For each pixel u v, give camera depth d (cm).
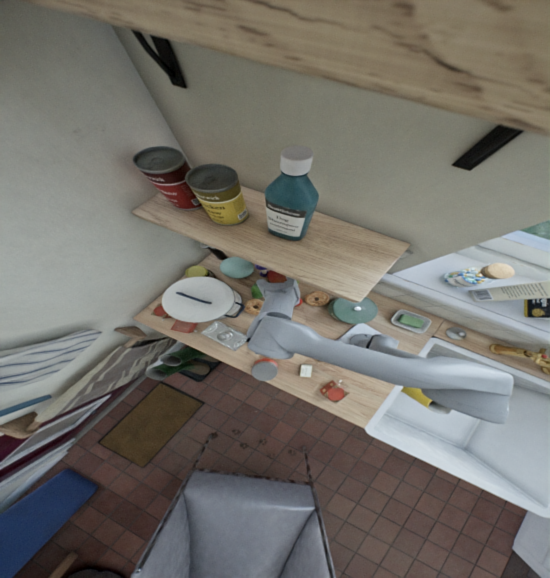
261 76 19.9
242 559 77.7
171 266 62.7
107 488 123.5
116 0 6.2
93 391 71.0
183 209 37.9
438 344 66.5
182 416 134.6
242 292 70.7
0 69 18.4
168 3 5.8
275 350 22.3
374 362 19.1
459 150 19.1
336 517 118.9
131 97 26.5
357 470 125.9
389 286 59.1
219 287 53.8
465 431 78.3
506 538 115.8
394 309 68.7
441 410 61.1
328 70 5.8
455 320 64.3
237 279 72.2
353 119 20.3
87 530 117.3
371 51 5.1
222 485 94.4
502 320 48.1
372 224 35.3
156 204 38.7
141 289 59.9
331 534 116.5
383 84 5.6
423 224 30.3
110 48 22.2
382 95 17.5
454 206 25.1
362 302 62.6
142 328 79.9
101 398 119.9
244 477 100.6
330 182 29.8
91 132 26.1
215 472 102.6
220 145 31.8
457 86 5.0
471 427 78.7
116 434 131.3
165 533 72.9
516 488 59.2
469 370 18.2
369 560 113.1
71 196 29.6
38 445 101.0
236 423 133.9
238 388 140.5
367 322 67.3
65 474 122.3
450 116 17.0
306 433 132.2
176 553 72.2
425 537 116.0
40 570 112.1
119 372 72.7
